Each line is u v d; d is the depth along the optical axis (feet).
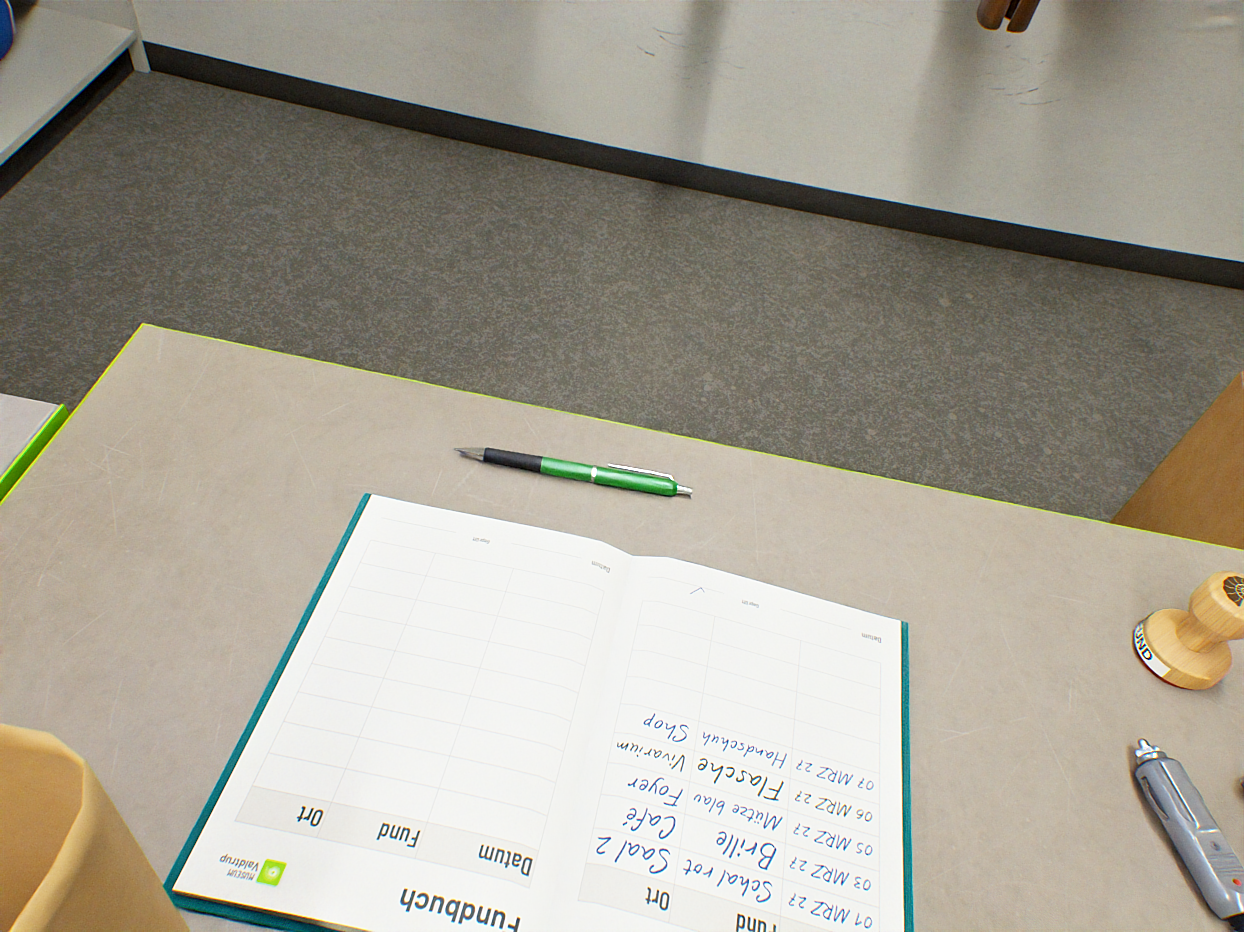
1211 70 6.795
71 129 7.407
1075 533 1.961
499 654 1.583
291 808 1.406
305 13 7.501
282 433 1.881
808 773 1.528
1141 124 7.104
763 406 6.452
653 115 7.598
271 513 1.758
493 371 6.359
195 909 1.330
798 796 1.501
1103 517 6.166
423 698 1.525
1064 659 1.763
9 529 1.679
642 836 1.420
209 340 2.017
